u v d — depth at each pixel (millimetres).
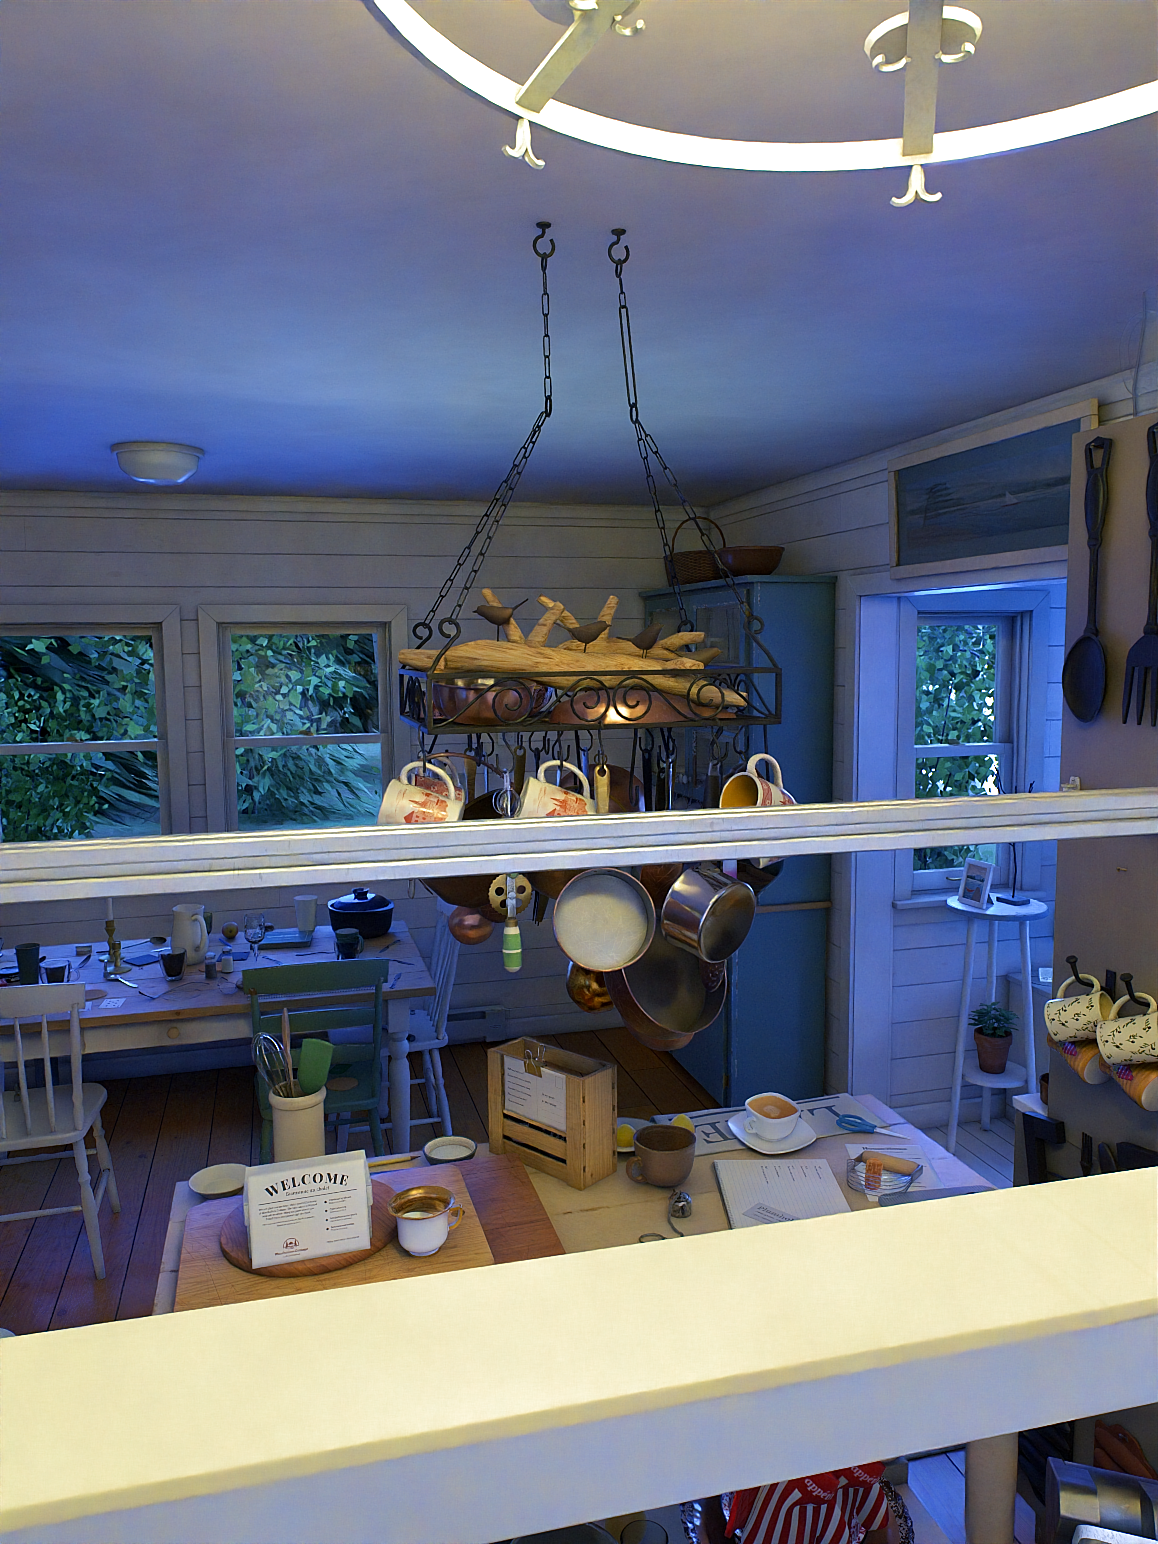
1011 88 1290
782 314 2169
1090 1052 1929
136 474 3516
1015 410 3044
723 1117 2196
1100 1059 1889
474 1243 1641
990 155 915
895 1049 4158
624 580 5154
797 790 4128
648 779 1899
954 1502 2380
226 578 4697
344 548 4811
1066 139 887
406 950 3960
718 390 2815
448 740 5013
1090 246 1811
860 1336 149
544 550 5042
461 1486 132
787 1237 174
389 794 1585
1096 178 1544
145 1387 140
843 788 4052
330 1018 3311
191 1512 124
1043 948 4288
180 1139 4178
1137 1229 175
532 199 1598
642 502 5021
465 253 1815
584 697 1646
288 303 2070
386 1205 1730
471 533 4948
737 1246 171
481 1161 1958
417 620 4923
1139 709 1865
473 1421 133
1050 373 2670
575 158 1465
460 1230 1679
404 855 666
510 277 1936
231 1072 4833
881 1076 4130
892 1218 179
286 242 1758
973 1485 1828
